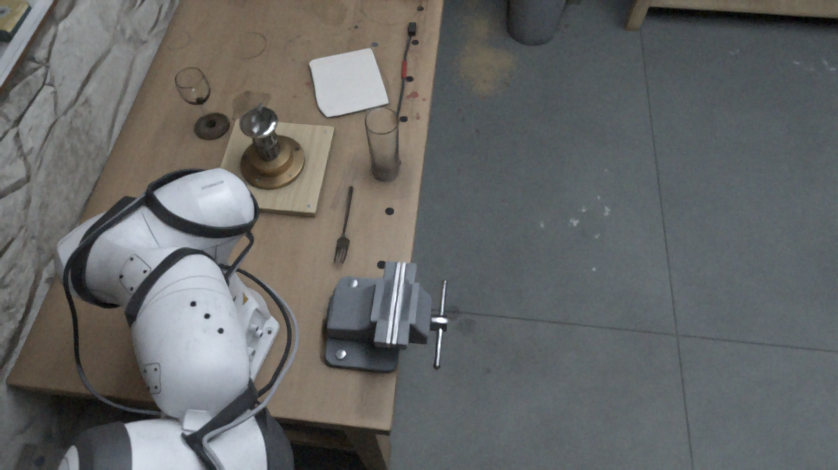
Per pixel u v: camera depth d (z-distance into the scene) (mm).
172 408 539
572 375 1886
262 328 1033
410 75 1345
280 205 1155
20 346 1040
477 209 2208
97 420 1305
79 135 1150
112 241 679
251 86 1340
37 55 1016
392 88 1326
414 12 1451
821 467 1732
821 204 2183
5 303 995
